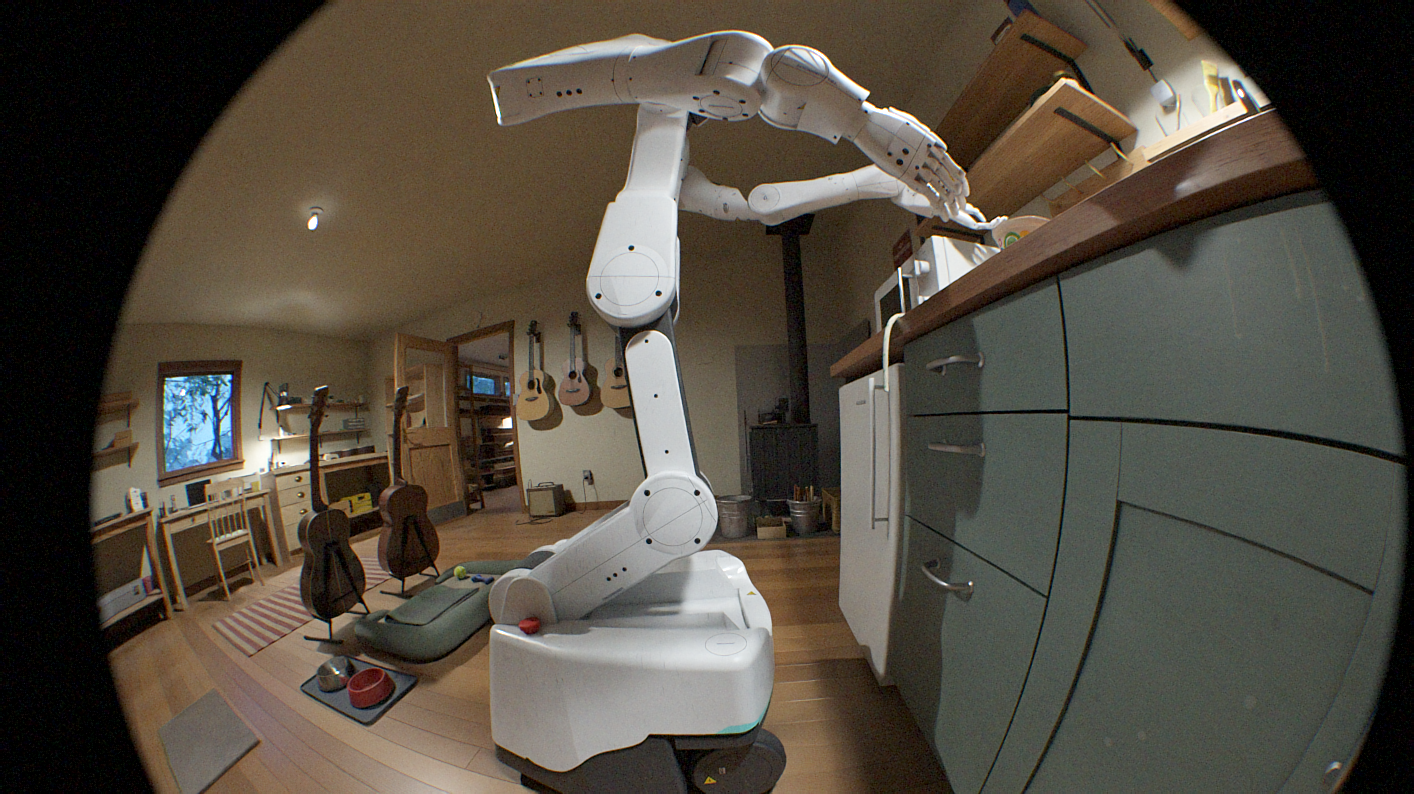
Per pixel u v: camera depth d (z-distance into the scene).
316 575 0.907
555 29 0.552
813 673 1.037
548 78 0.214
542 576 0.624
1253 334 0.075
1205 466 0.140
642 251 0.539
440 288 2.641
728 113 0.276
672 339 0.621
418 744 0.623
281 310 1.429
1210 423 0.132
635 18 0.605
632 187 0.537
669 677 0.523
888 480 0.819
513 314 3.207
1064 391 0.293
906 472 0.742
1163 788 0.129
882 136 0.270
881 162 0.294
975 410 0.471
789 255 2.650
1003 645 0.413
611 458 3.543
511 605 0.599
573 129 1.250
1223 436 0.121
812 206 0.727
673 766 0.545
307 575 0.871
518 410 3.264
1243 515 0.107
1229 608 0.116
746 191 2.140
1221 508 0.127
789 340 2.834
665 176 0.549
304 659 0.770
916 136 0.268
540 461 3.537
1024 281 0.309
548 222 2.156
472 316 3.184
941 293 0.462
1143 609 0.205
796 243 2.631
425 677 0.901
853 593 1.152
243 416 1.403
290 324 1.729
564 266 2.985
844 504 1.235
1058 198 0.598
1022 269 0.284
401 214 1.360
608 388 3.248
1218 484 0.129
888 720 0.808
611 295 0.549
